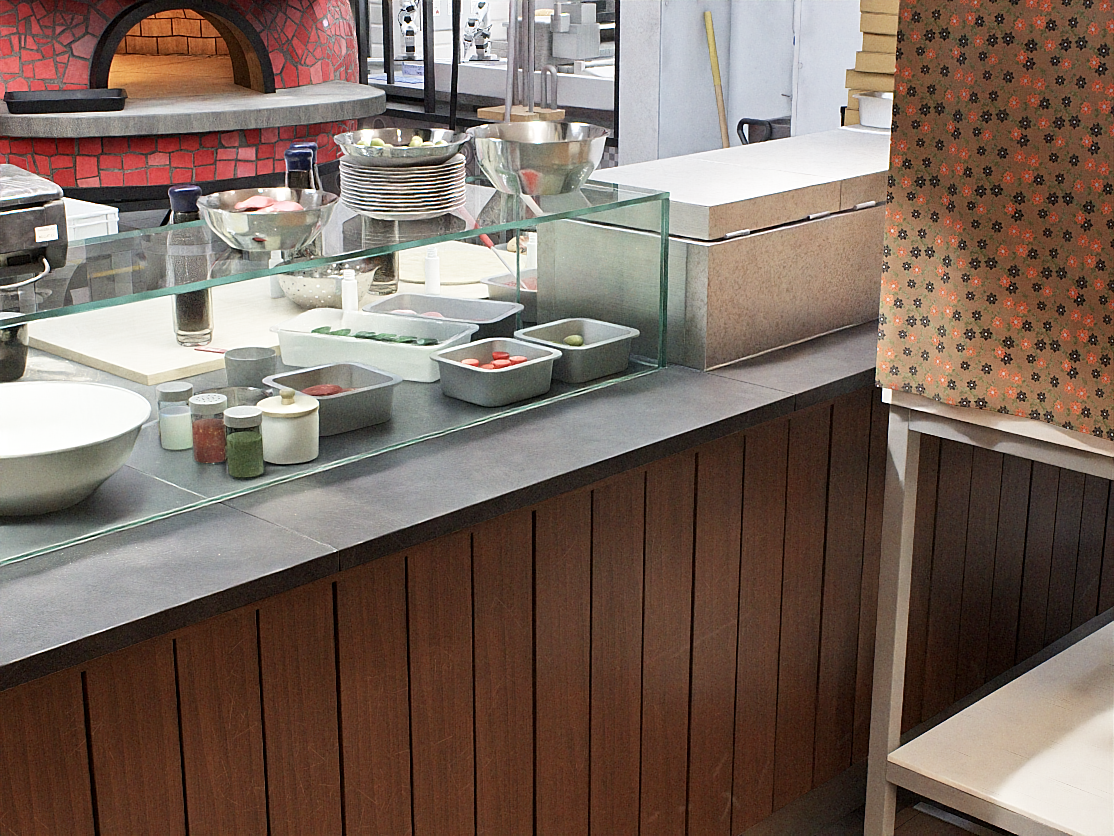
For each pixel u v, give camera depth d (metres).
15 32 5.054
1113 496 3.887
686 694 2.847
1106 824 2.854
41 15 5.046
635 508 2.645
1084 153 2.553
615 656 2.686
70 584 2.037
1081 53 2.524
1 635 1.900
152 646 1.991
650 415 2.682
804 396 2.813
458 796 2.486
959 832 3.274
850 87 3.912
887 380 2.873
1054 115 2.575
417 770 2.412
